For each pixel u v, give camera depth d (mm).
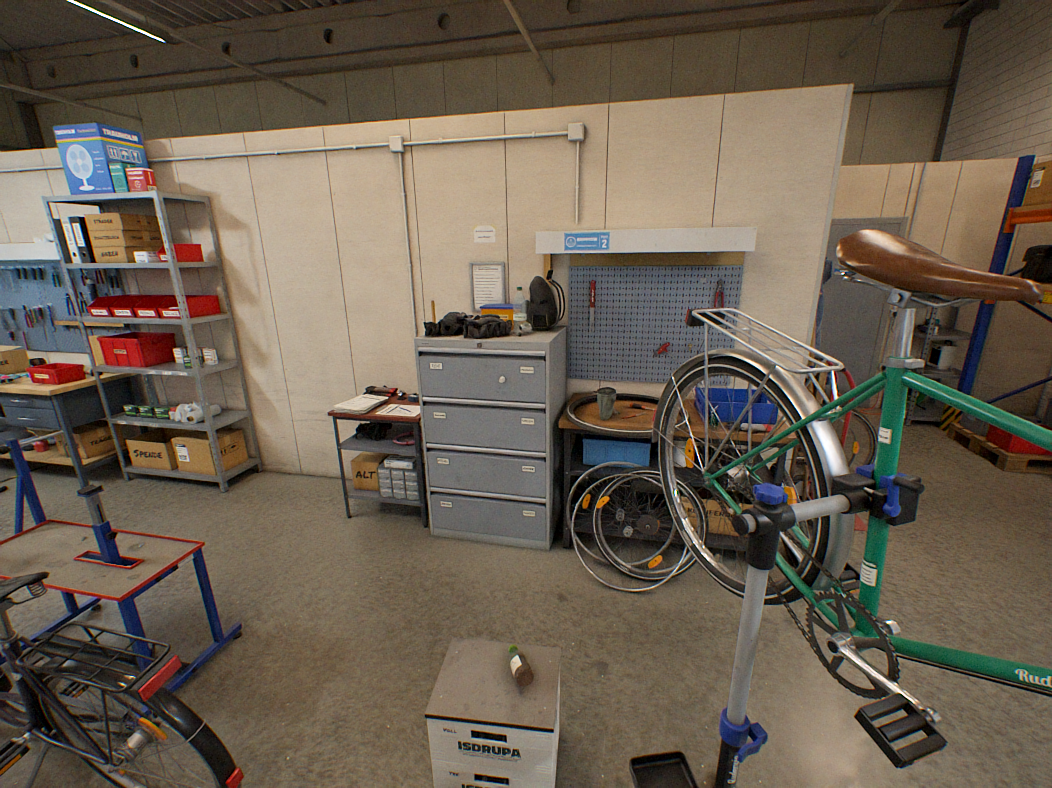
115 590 1806
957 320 5067
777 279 2771
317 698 1987
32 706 1534
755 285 2806
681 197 2759
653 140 2706
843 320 5305
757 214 2697
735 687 883
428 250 3195
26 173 3752
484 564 2827
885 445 838
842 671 2083
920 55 6993
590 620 2388
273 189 3318
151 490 3773
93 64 9828
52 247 3511
